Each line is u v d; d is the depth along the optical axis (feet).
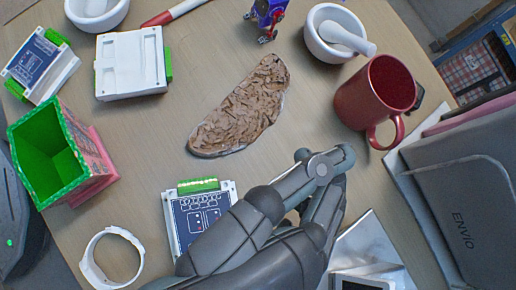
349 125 1.334
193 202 1.008
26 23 1.122
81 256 0.979
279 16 1.172
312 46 1.295
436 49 5.192
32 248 2.540
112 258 1.009
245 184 1.195
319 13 1.340
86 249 0.898
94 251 0.998
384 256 1.033
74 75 1.132
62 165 0.989
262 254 0.468
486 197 0.908
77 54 1.155
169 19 1.252
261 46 1.360
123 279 0.999
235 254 0.454
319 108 1.350
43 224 2.790
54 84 1.064
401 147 1.381
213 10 1.353
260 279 0.443
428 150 1.124
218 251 0.454
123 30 1.230
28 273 2.886
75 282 3.043
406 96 1.177
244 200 0.527
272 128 1.276
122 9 1.101
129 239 0.967
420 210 1.328
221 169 1.188
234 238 0.466
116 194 1.071
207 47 1.299
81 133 0.883
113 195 1.068
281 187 0.550
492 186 0.862
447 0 4.651
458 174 1.005
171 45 1.263
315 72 1.392
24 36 1.107
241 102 1.229
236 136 1.192
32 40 0.990
